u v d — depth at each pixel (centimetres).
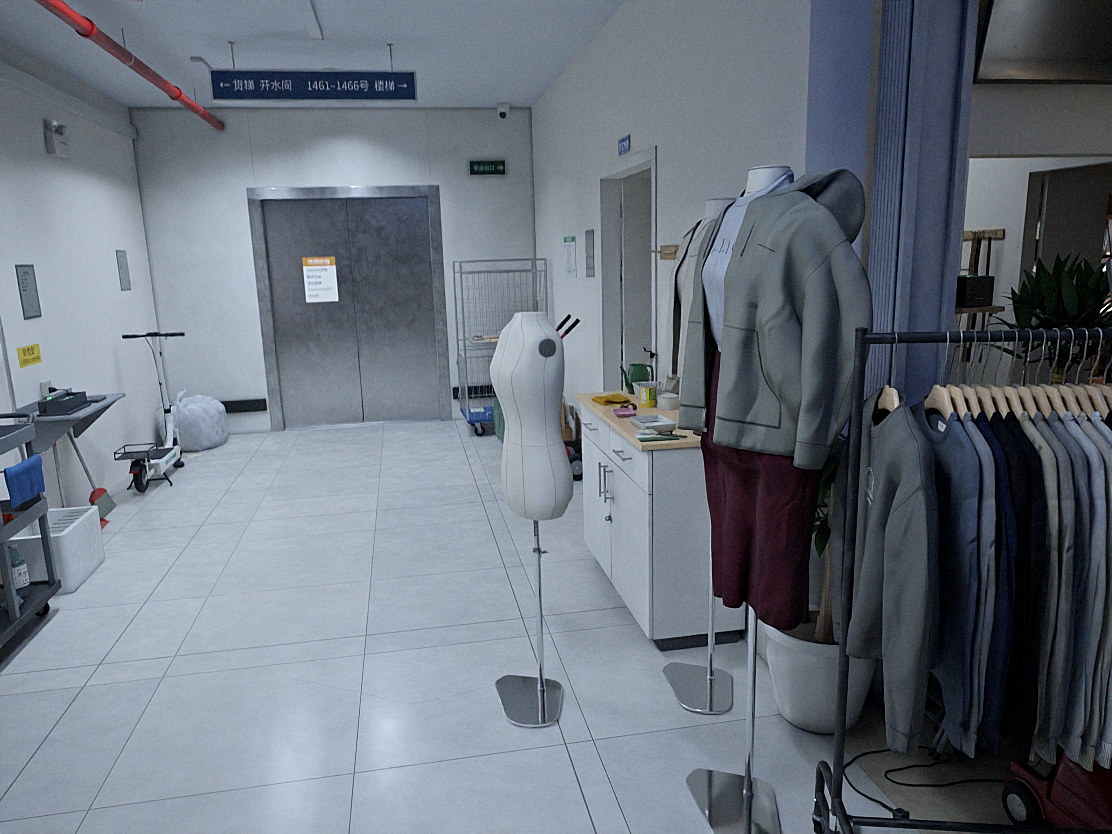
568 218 628.6
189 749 273.6
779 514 203.5
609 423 353.5
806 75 258.1
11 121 481.0
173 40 494.0
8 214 469.4
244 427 770.9
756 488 210.3
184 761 267.1
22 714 298.3
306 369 779.1
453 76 617.2
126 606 389.9
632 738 272.2
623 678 310.4
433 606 379.4
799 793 242.3
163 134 707.2
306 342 773.9
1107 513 156.3
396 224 766.8
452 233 769.2
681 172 375.8
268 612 378.4
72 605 393.0
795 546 205.9
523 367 258.8
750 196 199.9
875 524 170.6
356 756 267.0
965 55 246.4
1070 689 165.3
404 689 307.4
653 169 412.1
